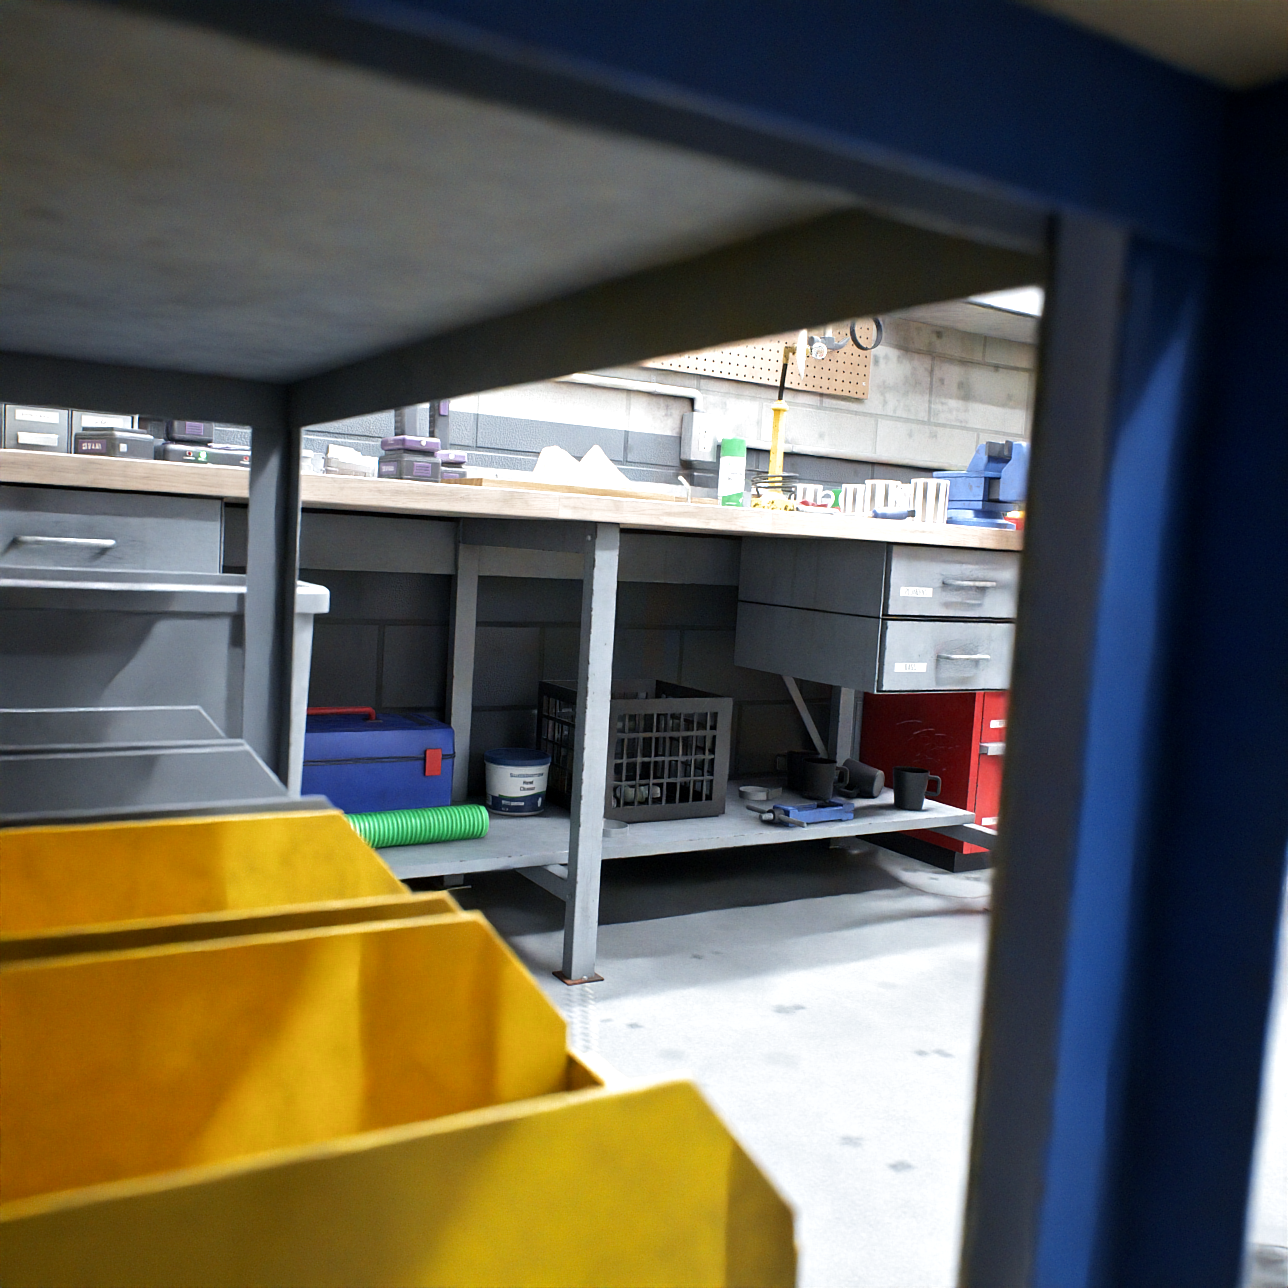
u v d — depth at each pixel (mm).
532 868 2395
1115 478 303
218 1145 465
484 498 2011
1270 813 302
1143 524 311
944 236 396
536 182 426
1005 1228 346
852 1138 1704
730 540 3119
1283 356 300
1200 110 301
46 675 1049
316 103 358
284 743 1118
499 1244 340
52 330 846
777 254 474
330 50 219
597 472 2530
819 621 2719
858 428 3388
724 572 3119
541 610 2937
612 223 475
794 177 275
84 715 978
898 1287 1359
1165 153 296
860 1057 1982
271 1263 307
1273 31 272
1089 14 270
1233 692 311
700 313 520
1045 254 360
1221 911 313
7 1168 427
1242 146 306
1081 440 329
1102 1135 328
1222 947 313
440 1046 508
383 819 2316
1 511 1674
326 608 1187
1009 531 2657
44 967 427
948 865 3205
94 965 435
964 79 260
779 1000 2214
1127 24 273
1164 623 319
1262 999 303
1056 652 332
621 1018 2087
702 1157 374
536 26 209
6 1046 423
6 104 373
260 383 1087
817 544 2727
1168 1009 326
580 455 2949
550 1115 344
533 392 2868
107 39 317
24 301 732
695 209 448
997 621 2845
